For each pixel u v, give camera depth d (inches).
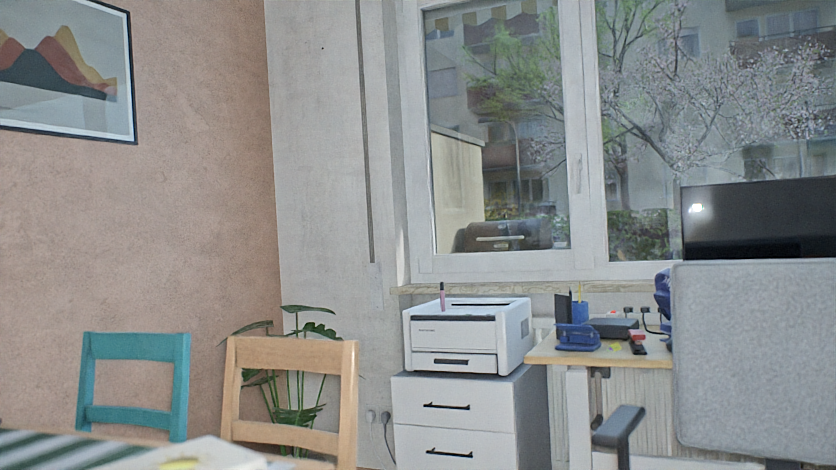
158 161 87.38
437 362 79.17
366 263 104.29
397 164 103.99
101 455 39.00
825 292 50.33
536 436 83.51
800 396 50.94
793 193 71.34
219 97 99.34
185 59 92.95
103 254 78.56
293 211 109.98
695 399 55.14
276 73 110.38
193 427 91.06
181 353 59.47
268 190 109.73
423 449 79.40
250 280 104.22
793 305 51.63
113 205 80.25
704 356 54.92
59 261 73.06
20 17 69.51
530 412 81.20
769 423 52.16
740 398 53.40
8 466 37.88
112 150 80.48
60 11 74.05
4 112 67.43
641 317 82.00
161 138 88.06
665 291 70.17
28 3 70.44
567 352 67.67
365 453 105.77
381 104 102.01
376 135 102.60
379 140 102.41
